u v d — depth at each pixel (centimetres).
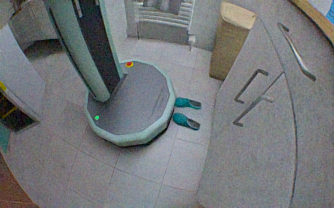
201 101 101.4
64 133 81.8
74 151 77.1
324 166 7.8
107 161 77.3
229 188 34.4
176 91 103.9
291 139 17.5
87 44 39.2
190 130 90.8
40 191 55.3
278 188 15.8
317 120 11.9
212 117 96.0
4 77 36.4
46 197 54.7
